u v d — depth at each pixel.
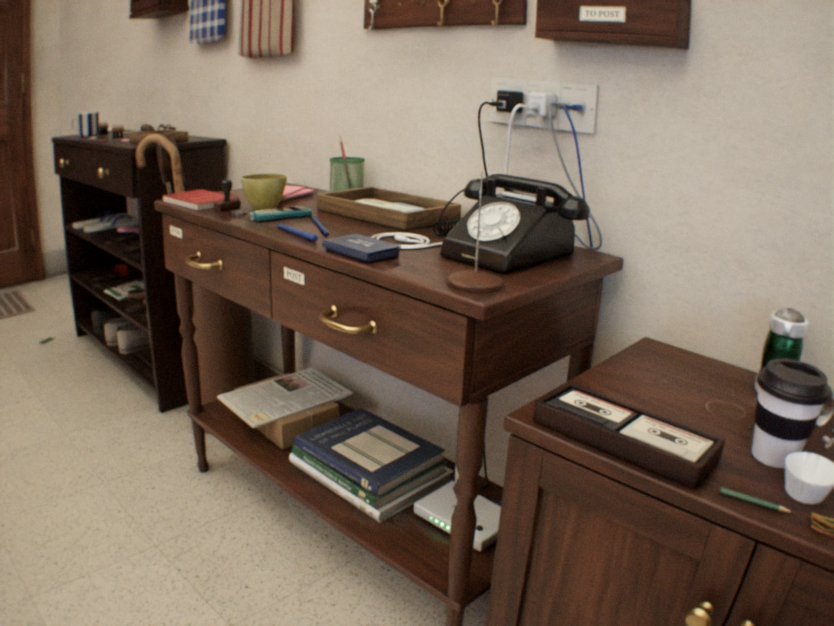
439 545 1.236
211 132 2.025
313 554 1.460
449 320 0.910
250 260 1.238
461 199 1.377
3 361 2.308
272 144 1.802
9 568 1.272
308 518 1.587
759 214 0.954
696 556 0.686
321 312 1.113
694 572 0.700
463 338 0.899
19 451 1.735
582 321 1.134
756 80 0.900
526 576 0.892
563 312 1.075
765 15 0.857
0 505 1.483
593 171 1.147
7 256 3.116
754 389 0.935
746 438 0.794
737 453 0.759
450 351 0.922
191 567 1.377
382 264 1.013
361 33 1.464
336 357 1.812
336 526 1.292
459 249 1.042
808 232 0.902
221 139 1.927
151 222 1.840
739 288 1.006
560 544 0.837
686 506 0.683
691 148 1.008
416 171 1.447
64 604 1.203
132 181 1.761
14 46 2.805
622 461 0.744
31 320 2.736
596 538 0.793
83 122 2.131
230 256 1.289
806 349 0.943
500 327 0.948
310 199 1.521
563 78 1.141
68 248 2.450
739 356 1.030
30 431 1.849
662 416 0.788
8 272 3.142
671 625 0.736
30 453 1.734
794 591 0.603
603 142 1.119
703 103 0.973
